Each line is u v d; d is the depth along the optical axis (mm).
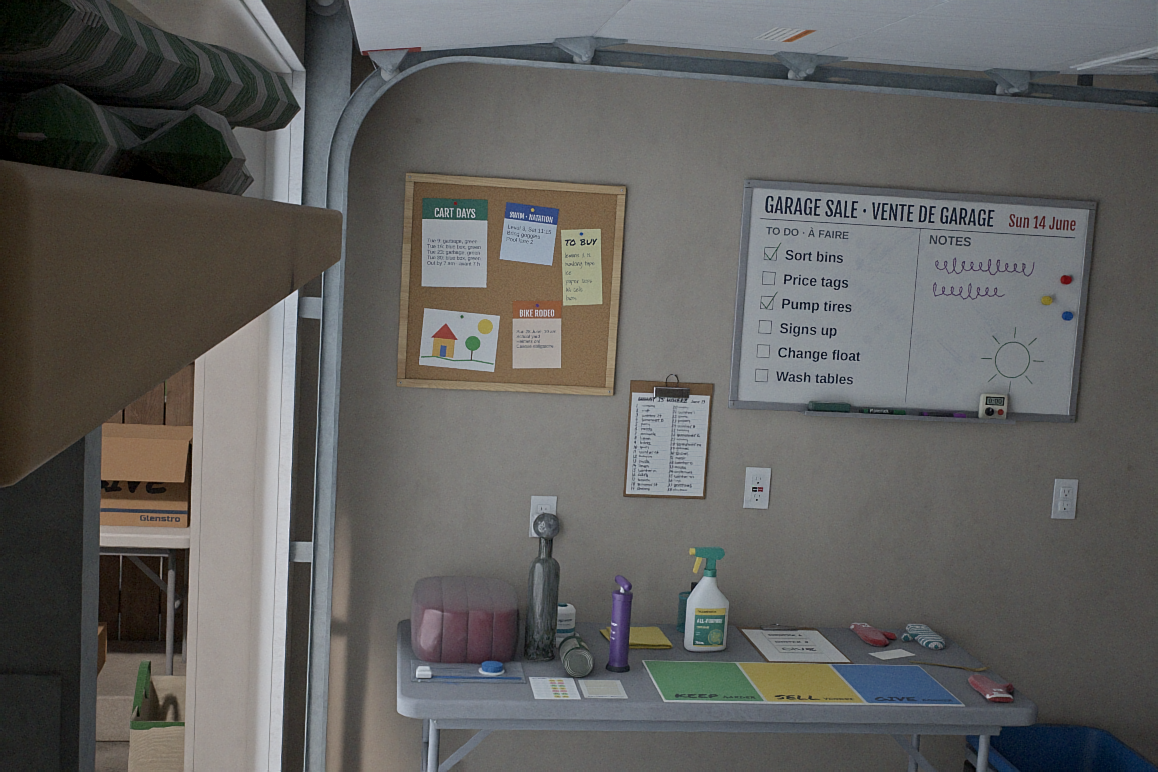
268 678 3417
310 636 3479
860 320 3860
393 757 3853
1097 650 4081
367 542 3773
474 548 3812
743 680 3393
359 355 3710
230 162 270
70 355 86
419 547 3792
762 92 3761
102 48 248
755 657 3600
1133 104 3582
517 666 3411
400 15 2694
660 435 3831
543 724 3209
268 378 3330
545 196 3710
